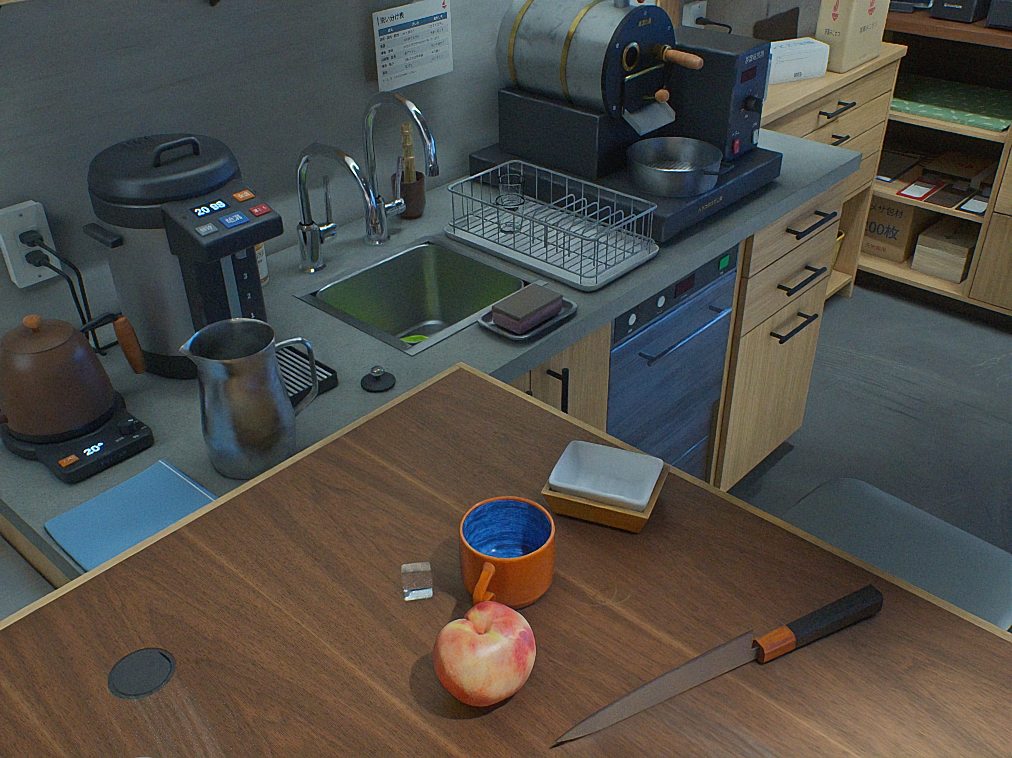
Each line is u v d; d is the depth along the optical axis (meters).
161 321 1.492
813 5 3.142
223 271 1.462
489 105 2.218
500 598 0.993
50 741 0.893
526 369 1.623
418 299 1.986
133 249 1.430
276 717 0.908
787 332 2.439
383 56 1.900
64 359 1.344
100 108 1.570
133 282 1.466
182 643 0.984
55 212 1.578
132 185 1.381
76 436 1.382
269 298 1.768
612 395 1.946
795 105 2.648
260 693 0.931
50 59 1.489
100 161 1.433
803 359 2.585
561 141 2.045
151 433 1.399
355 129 1.960
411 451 1.237
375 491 1.173
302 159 1.721
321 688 0.934
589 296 1.756
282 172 1.869
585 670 0.947
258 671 0.952
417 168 2.124
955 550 1.466
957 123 3.134
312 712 0.912
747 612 1.005
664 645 0.971
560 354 1.722
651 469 1.137
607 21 1.903
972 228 3.437
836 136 2.904
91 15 1.509
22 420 1.356
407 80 1.966
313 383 1.367
